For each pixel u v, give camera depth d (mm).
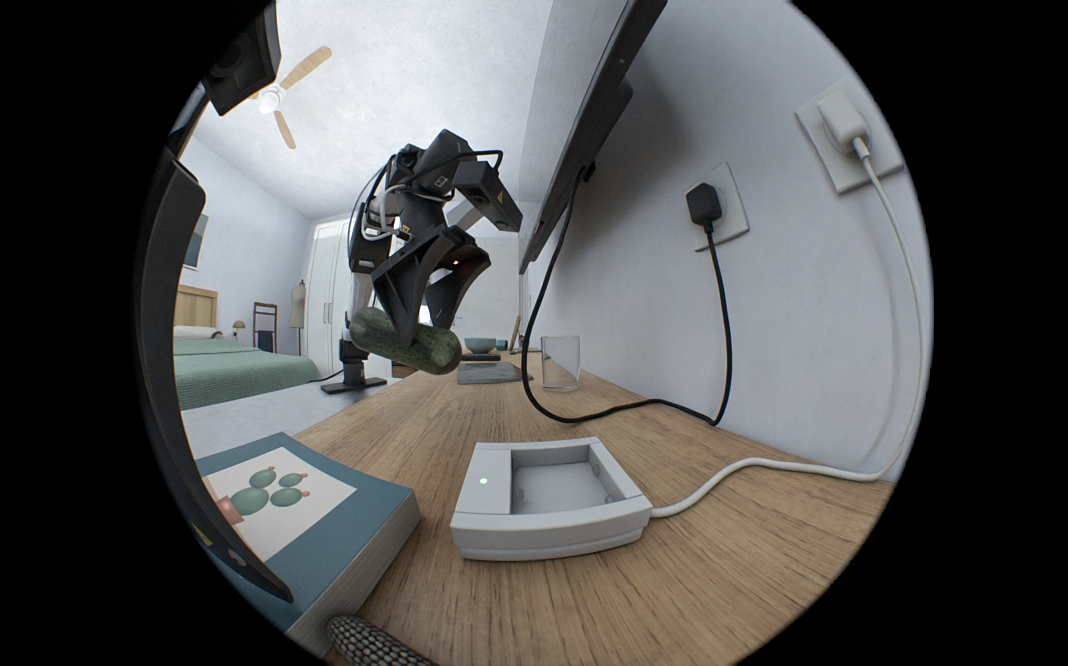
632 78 269
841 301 59
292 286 2263
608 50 106
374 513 62
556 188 349
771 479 69
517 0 449
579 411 283
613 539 68
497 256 2715
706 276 221
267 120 547
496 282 2692
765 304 141
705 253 219
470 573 56
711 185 182
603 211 493
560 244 265
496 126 1612
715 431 164
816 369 81
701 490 88
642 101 268
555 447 142
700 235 215
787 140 74
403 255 190
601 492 105
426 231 208
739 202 151
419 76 939
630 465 146
